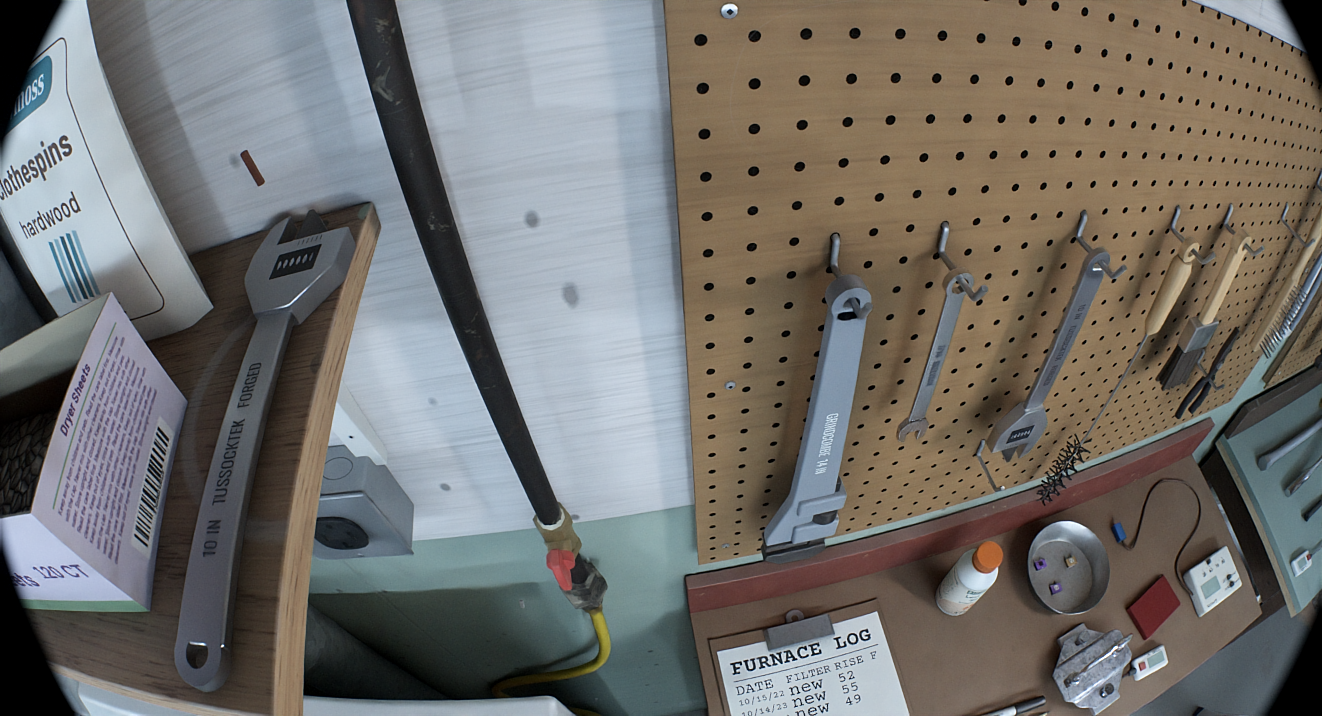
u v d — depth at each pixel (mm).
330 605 701
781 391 466
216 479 188
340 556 499
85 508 137
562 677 905
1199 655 605
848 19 268
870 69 289
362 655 729
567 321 413
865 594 784
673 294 411
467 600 716
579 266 382
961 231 378
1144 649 644
